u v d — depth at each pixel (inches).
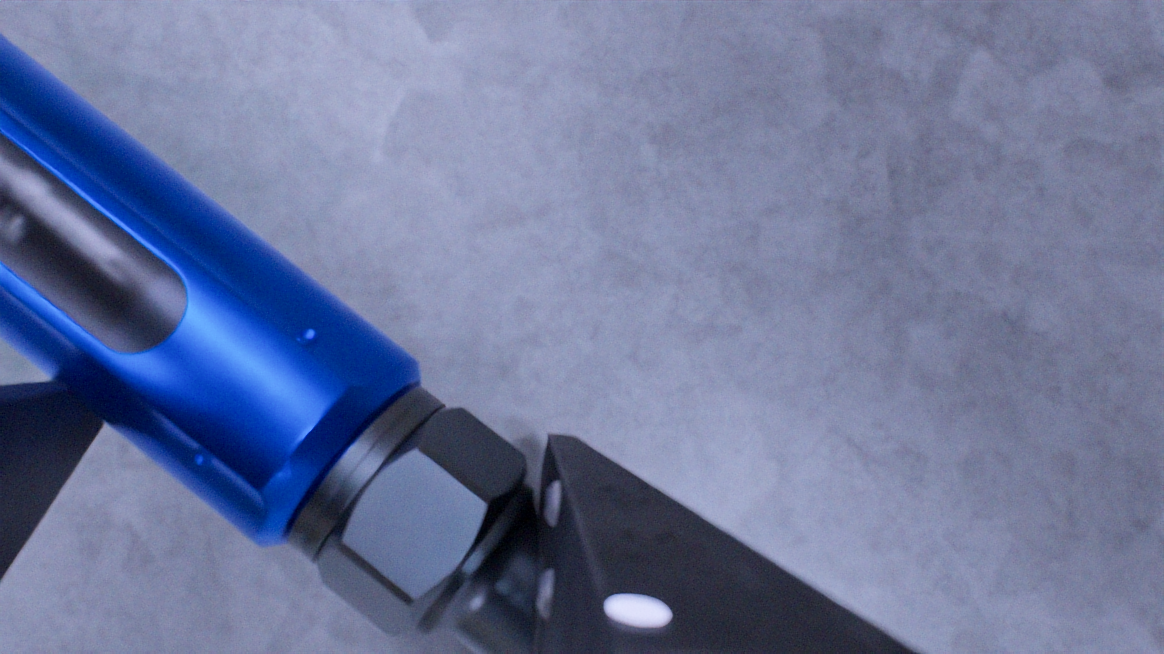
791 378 6.55
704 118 6.88
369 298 6.55
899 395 6.56
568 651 2.99
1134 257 6.80
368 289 6.57
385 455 4.89
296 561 6.22
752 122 6.88
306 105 6.79
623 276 6.64
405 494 4.85
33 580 6.15
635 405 6.48
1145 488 6.50
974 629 6.29
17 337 5.02
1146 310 6.73
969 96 6.98
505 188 6.73
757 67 6.96
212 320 4.76
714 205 6.76
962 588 6.34
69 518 6.22
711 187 6.78
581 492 3.78
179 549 6.21
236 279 5.01
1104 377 6.63
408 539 4.80
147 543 6.21
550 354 6.53
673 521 3.43
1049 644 6.29
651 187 6.77
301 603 6.18
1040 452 6.52
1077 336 6.68
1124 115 6.99
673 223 6.73
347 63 6.86
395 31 6.92
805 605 2.54
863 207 6.79
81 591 6.14
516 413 6.45
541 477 5.63
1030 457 6.51
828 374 6.57
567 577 3.30
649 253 6.68
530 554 5.09
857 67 6.99
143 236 4.87
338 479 4.82
